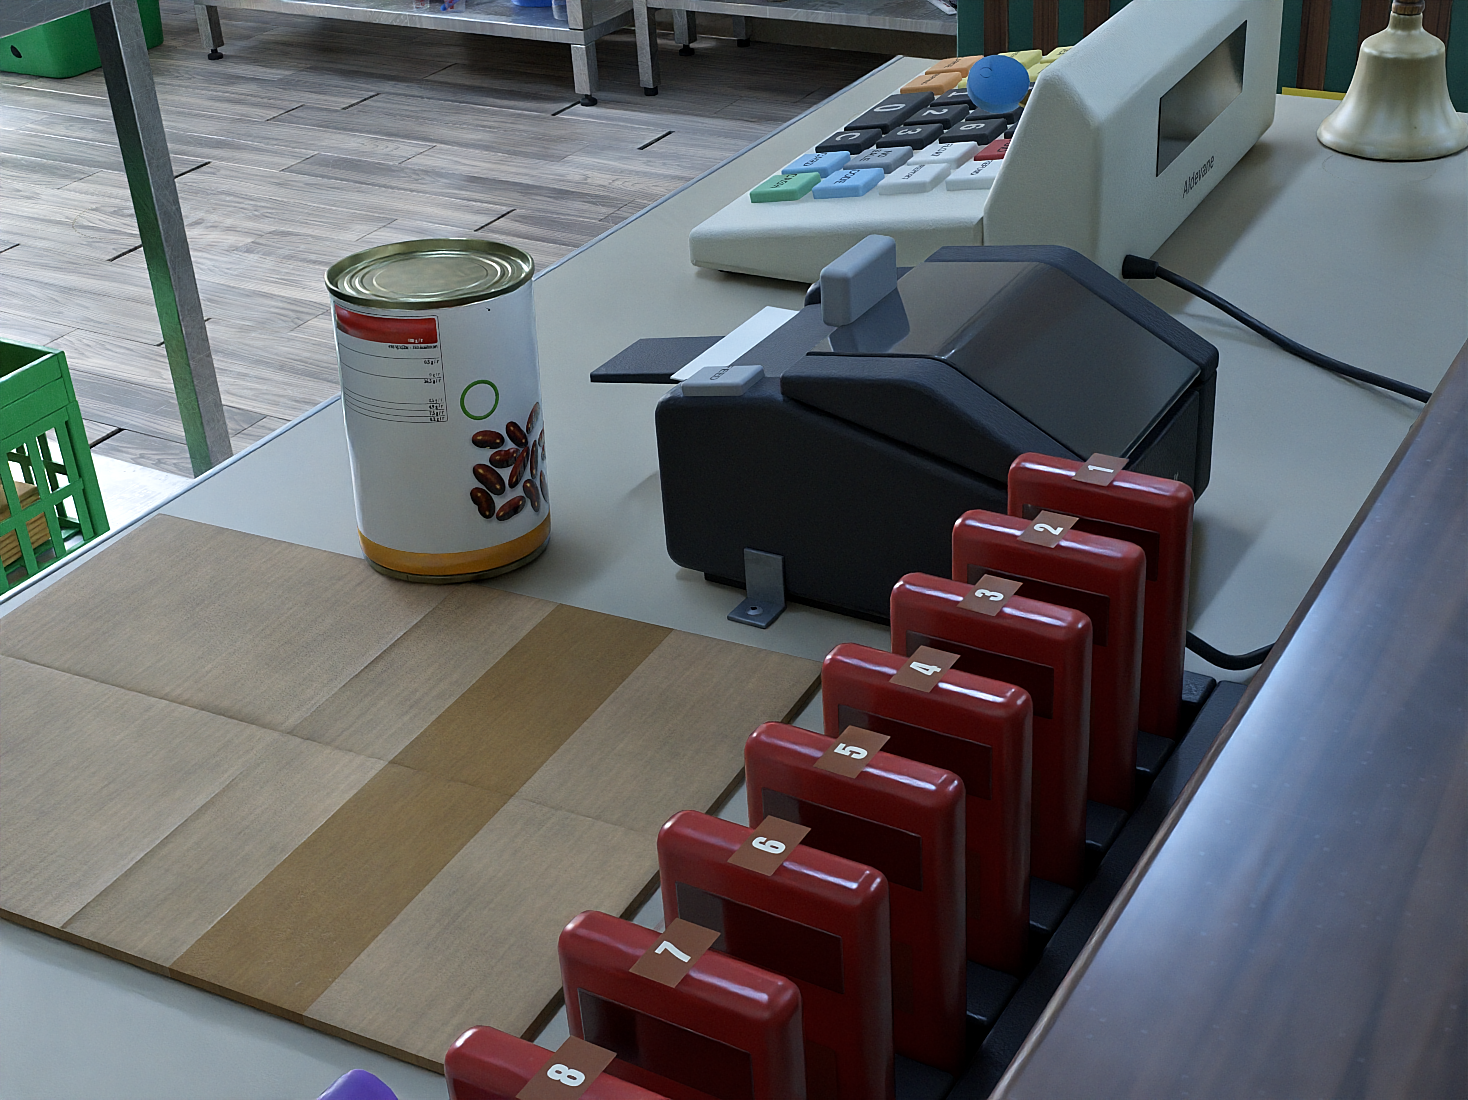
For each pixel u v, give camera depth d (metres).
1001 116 1.028
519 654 0.681
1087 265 0.720
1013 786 0.447
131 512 2.365
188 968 0.550
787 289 0.966
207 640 0.702
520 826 0.597
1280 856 0.316
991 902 0.466
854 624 0.694
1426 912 0.302
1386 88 1.069
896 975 0.441
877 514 0.665
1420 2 1.060
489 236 3.685
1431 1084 0.271
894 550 0.668
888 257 0.708
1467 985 0.288
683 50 4.662
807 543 0.687
